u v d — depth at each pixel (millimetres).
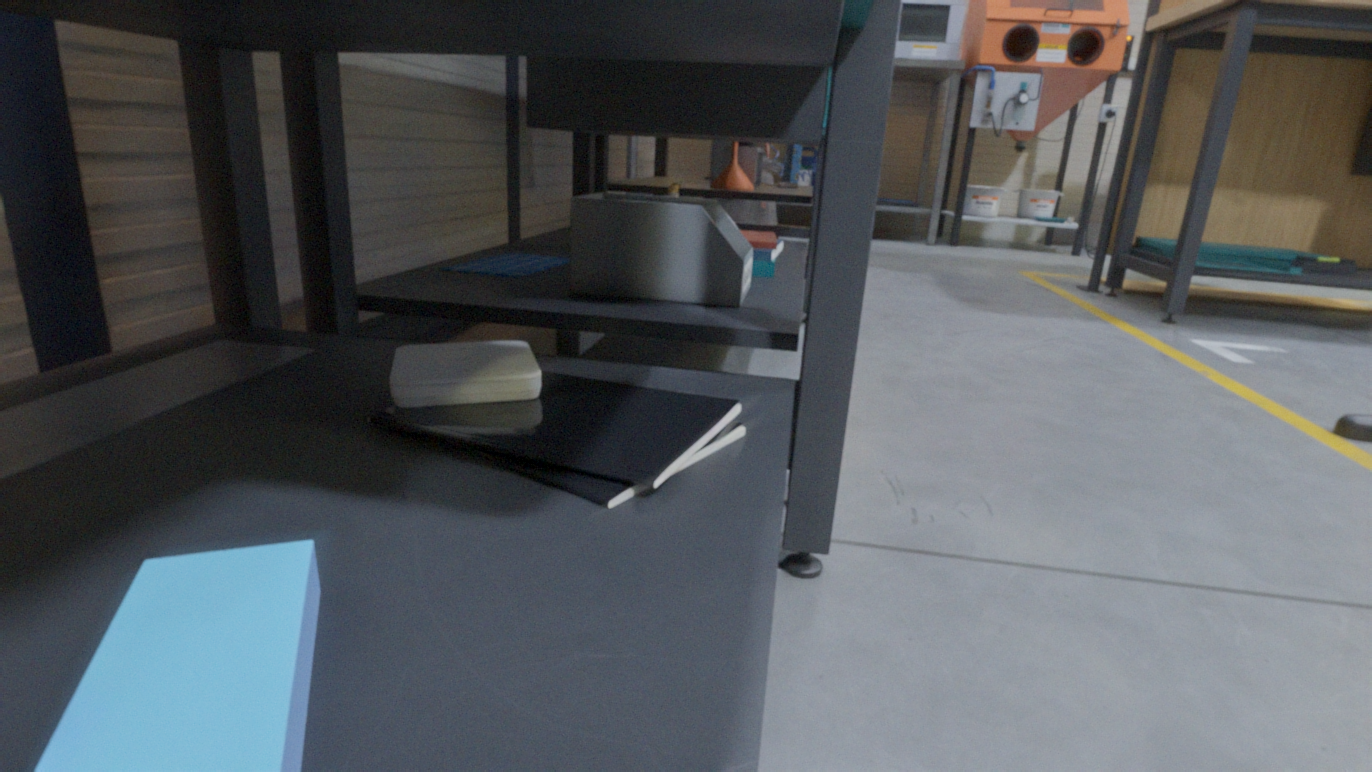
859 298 610
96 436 444
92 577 306
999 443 1080
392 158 1208
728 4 371
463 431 459
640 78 1320
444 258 1422
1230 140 2343
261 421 486
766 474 448
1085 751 505
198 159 679
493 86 1552
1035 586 709
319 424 487
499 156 1622
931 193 4391
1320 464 1062
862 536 789
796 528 685
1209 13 1979
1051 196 3880
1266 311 2398
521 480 422
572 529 371
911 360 1515
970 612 662
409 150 1255
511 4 399
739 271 922
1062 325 1960
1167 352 1716
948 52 3633
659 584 328
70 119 666
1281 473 1021
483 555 343
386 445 460
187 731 198
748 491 424
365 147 1130
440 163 1367
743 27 435
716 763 232
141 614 245
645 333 845
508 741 236
